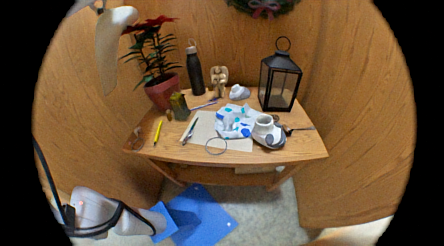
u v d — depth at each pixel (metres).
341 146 0.311
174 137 0.360
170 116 0.419
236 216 0.602
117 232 0.097
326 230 0.349
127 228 0.117
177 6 0.308
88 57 0.181
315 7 0.222
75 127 0.176
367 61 0.127
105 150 0.332
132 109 0.531
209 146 0.326
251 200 0.678
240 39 0.438
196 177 0.652
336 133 0.350
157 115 0.464
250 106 0.456
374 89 0.129
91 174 0.226
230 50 0.484
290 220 0.512
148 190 0.605
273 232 0.476
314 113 0.532
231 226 0.542
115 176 0.365
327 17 0.221
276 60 0.300
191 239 0.469
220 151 0.311
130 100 0.508
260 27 0.381
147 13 0.304
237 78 0.596
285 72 0.300
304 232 0.411
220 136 0.350
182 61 0.533
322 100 0.449
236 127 0.351
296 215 0.527
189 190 0.747
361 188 0.153
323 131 0.450
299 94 0.615
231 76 0.590
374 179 0.108
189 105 0.497
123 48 0.367
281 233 0.457
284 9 0.249
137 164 0.551
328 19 0.222
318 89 0.473
